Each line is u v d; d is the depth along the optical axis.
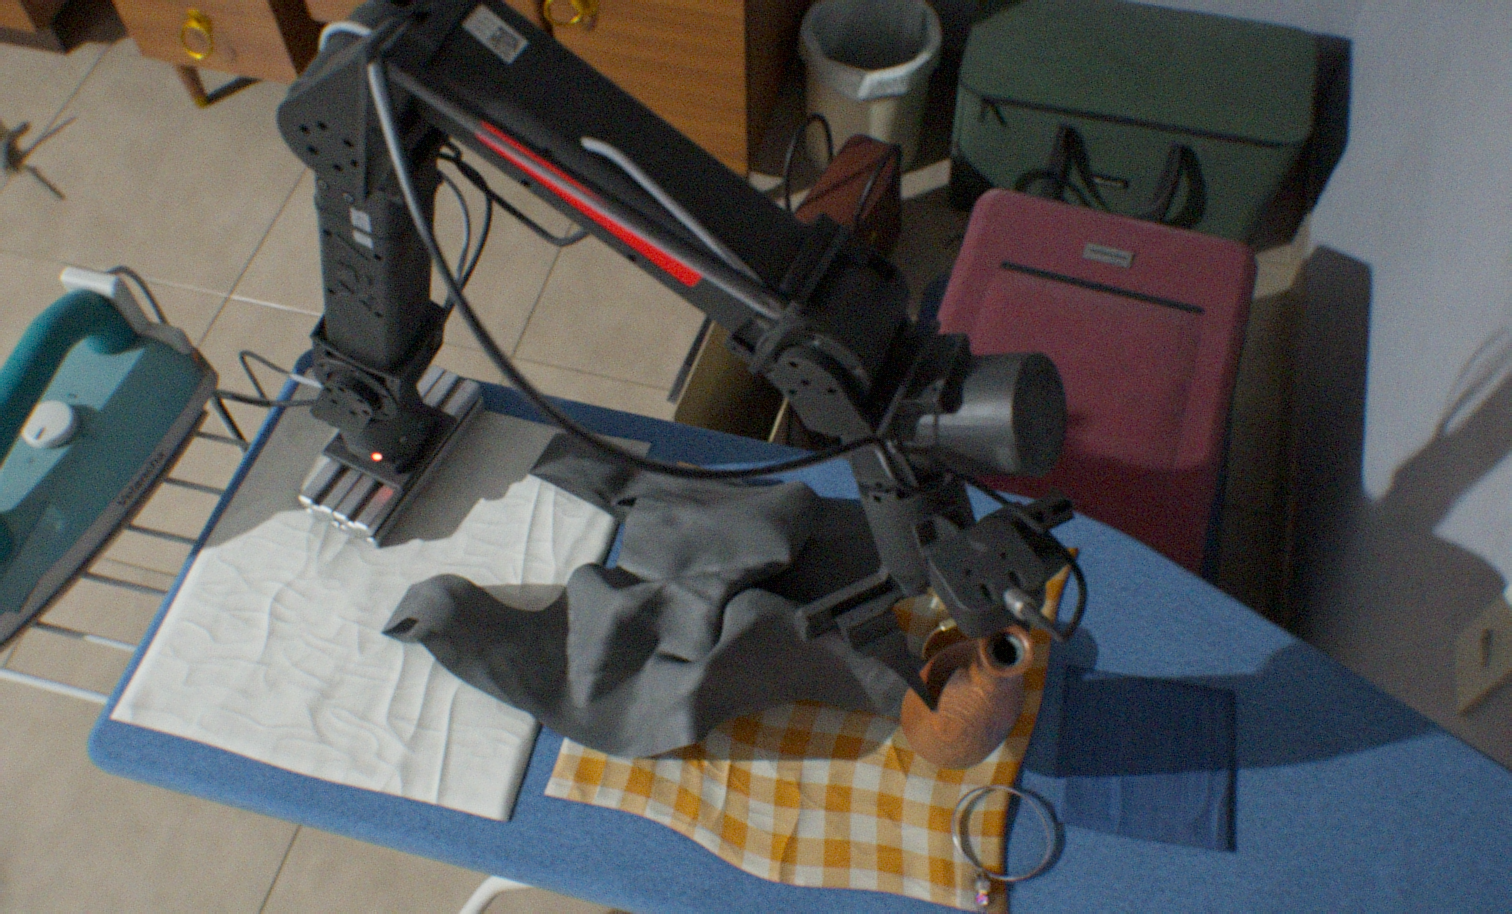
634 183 0.609
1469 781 0.871
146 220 2.301
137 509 1.015
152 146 2.395
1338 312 1.879
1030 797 0.868
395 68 0.563
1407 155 1.716
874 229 2.073
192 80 2.387
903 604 0.941
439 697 0.909
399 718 0.901
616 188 0.608
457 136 0.620
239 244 2.270
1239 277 1.607
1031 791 0.870
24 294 2.218
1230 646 0.923
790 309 0.615
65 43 2.515
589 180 0.579
